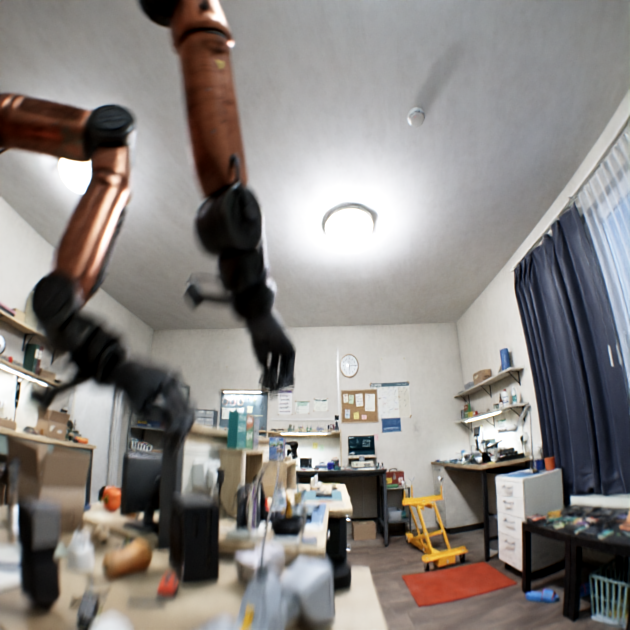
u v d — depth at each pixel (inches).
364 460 153.75
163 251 113.63
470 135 69.61
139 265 121.73
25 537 10.40
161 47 49.89
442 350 177.57
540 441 94.93
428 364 175.45
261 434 167.18
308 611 15.22
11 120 12.52
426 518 148.50
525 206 90.35
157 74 54.76
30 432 71.67
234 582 22.36
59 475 23.53
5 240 77.52
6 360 73.94
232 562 28.47
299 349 182.60
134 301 153.09
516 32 45.66
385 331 183.34
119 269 123.72
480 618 55.12
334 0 45.64
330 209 96.07
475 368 154.70
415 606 68.24
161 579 20.27
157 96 59.28
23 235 86.83
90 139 15.47
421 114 64.44
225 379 178.88
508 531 77.72
